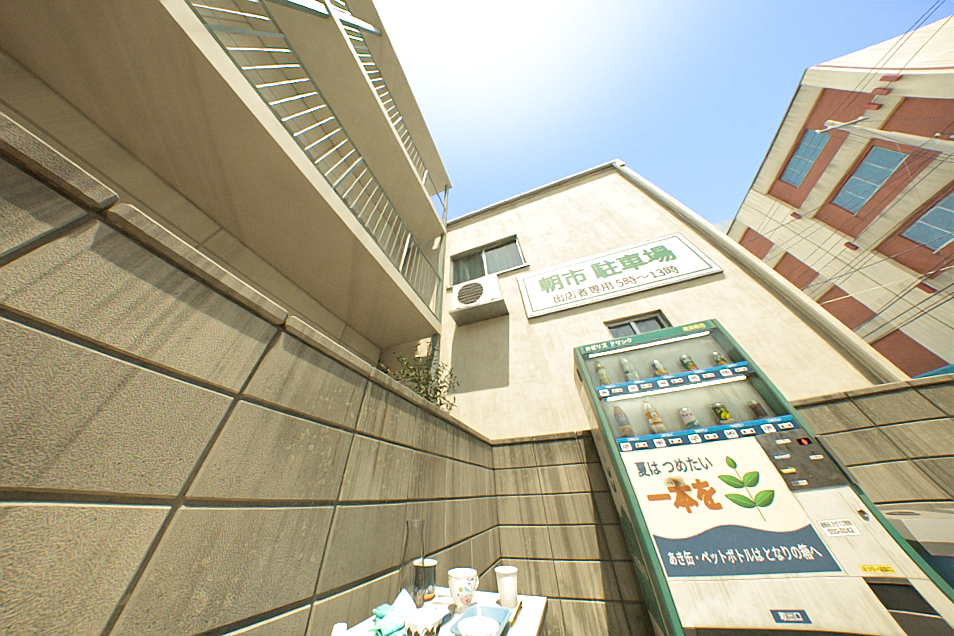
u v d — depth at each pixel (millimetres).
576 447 1964
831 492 864
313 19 2968
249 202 1978
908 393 1336
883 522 763
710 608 820
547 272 3781
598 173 5122
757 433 1079
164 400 397
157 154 1647
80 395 312
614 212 4132
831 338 1918
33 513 252
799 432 1013
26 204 300
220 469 443
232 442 475
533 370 2891
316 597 533
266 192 1917
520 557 1658
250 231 2200
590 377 1578
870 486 1196
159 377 399
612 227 3916
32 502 255
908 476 1155
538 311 3369
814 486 894
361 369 886
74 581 263
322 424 688
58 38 1137
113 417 336
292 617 471
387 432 938
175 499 378
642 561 1127
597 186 4837
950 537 808
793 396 1809
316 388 698
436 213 5359
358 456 773
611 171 4998
